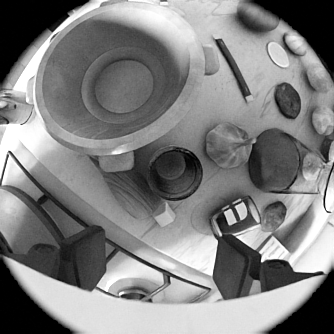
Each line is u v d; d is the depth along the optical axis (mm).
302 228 253
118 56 155
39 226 166
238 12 153
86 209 242
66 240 56
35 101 95
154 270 282
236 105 208
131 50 151
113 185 178
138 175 187
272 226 245
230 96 204
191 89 106
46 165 200
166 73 158
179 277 276
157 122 112
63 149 199
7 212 129
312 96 213
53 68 103
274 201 250
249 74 198
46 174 222
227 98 204
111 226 252
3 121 116
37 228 161
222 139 180
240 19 171
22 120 156
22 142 204
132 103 177
